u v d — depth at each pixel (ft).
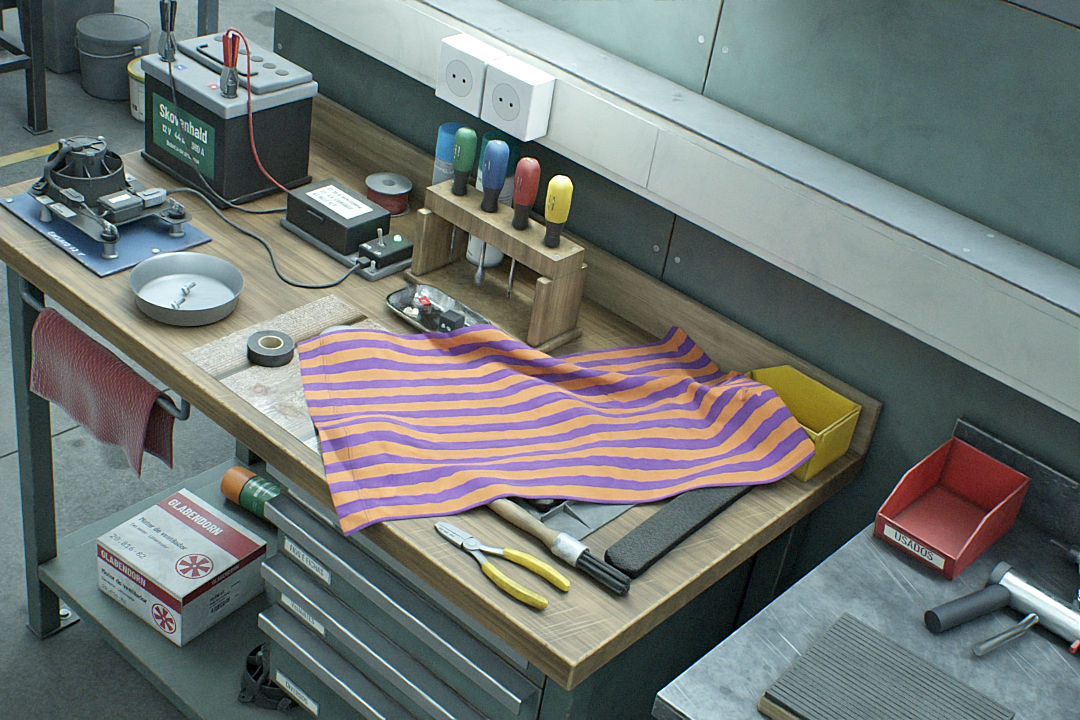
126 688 8.218
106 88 14.380
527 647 5.070
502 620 5.114
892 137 5.686
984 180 5.488
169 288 6.503
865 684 4.744
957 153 5.525
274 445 5.718
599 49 6.491
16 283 7.151
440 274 6.901
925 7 5.414
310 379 6.075
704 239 6.477
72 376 6.691
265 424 5.794
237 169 7.131
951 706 4.722
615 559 5.347
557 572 5.239
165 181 7.346
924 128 5.581
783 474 5.899
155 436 6.675
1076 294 5.177
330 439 5.696
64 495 9.493
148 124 7.375
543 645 5.007
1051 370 5.204
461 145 6.506
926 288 5.431
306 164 7.482
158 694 8.216
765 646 4.958
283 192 7.434
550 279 6.338
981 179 5.495
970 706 4.735
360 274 6.855
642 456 5.897
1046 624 5.193
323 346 6.226
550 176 6.973
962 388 5.854
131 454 6.597
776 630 5.033
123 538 7.878
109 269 6.543
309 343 6.267
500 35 6.455
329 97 7.866
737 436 6.051
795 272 5.808
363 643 5.972
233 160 7.082
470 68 6.417
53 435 9.995
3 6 14.847
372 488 5.543
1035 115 5.271
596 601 5.215
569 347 6.605
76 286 6.423
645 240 6.709
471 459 5.780
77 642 8.451
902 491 5.565
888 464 6.221
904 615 5.199
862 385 6.173
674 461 5.950
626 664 5.949
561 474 5.694
